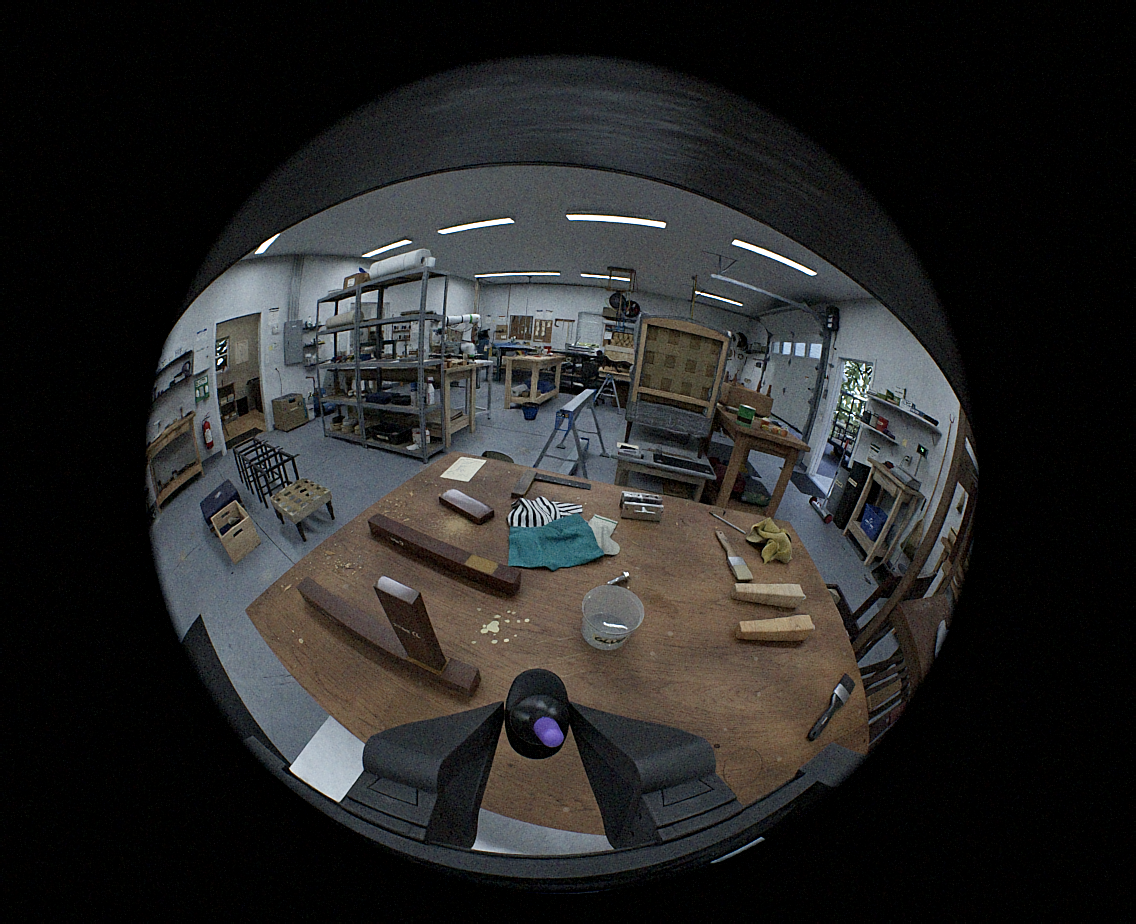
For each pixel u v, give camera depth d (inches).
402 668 14.15
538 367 171.02
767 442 72.73
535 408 163.67
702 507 37.09
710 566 26.41
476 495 34.51
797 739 8.56
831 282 82.97
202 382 57.70
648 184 68.59
